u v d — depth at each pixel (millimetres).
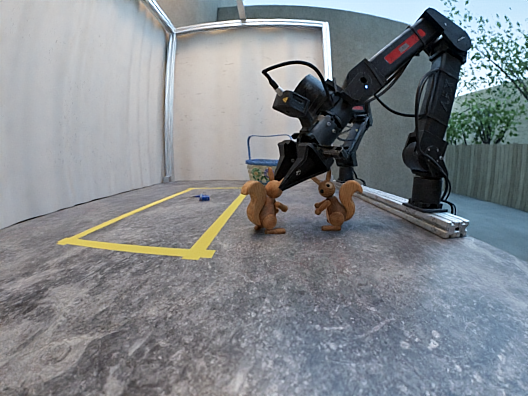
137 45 748
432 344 97
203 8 1526
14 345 66
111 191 714
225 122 1164
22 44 242
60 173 461
